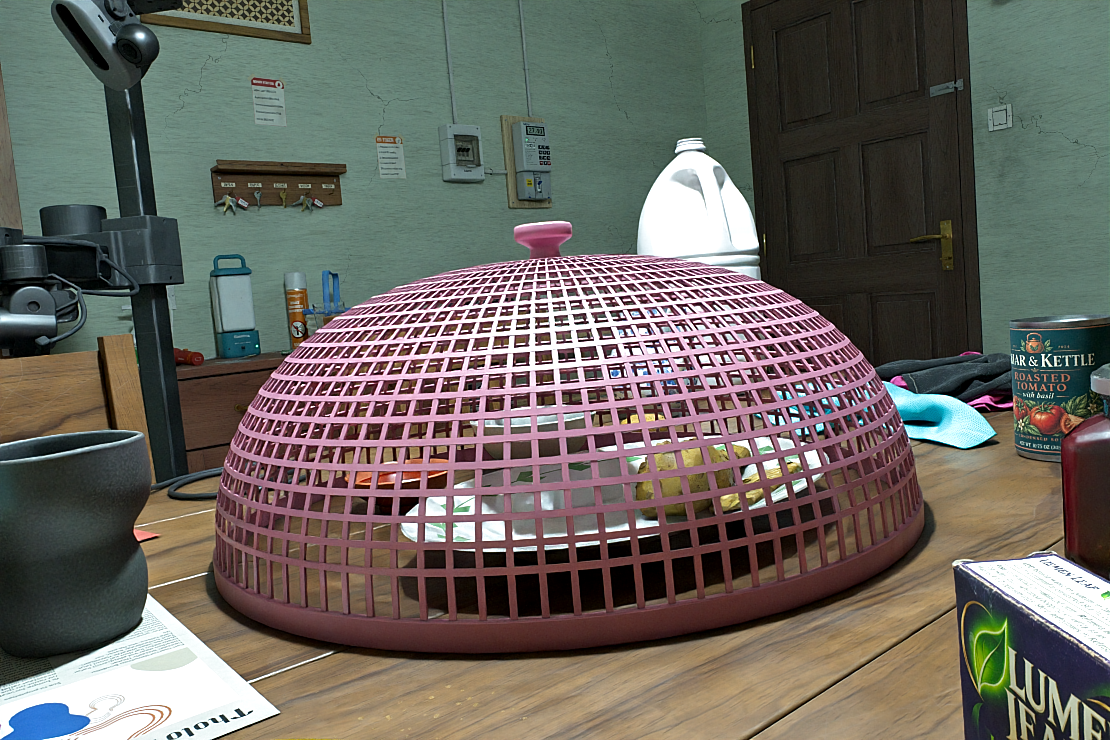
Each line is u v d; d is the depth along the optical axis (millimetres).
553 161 3426
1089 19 2751
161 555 562
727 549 367
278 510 410
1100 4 2722
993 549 435
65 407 877
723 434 381
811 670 319
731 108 3902
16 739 318
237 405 2159
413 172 3016
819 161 3578
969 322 3160
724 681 317
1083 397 590
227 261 2604
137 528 645
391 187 2961
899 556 429
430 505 514
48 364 872
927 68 3171
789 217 3734
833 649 336
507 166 3257
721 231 1060
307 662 369
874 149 3387
